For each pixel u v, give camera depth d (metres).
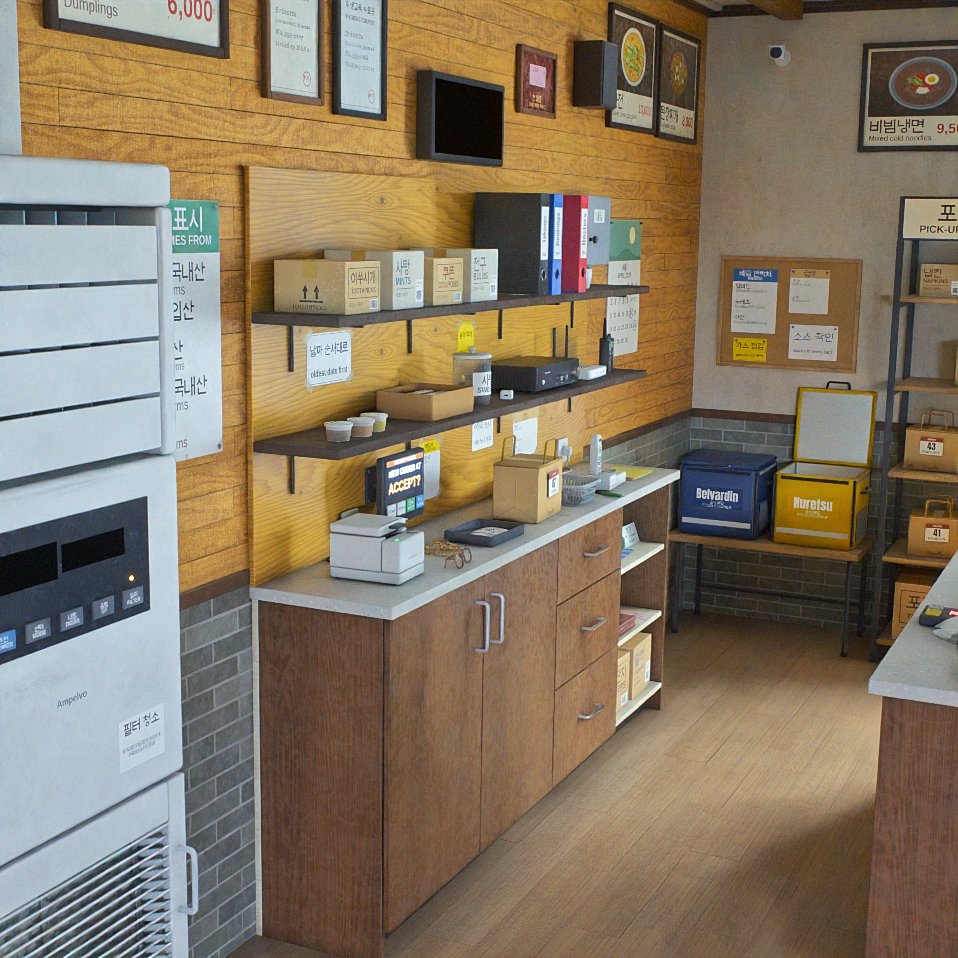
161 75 2.947
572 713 4.383
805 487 5.932
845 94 6.017
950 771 2.759
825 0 5.963
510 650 3.901
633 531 5.172
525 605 3.968
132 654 2.416
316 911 3.477
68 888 2.446
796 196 6.170
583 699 4.460
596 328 5.338
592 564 4.422
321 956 3.470
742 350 6.360
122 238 2.302
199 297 3.122
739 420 6.431
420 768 3.466
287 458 3.475
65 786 2.292
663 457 6.211
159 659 2.485
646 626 5.243
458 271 3.743
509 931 3.609
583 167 5.076
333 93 3.537
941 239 5.527
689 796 4.484
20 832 2.207
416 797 3.461
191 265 3.086
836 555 5.882
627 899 3.791
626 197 5.501
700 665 5.819
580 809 4.369
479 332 4.384
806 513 5.946
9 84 2.434
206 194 3.121
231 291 3.237
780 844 4.143
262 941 3.537
